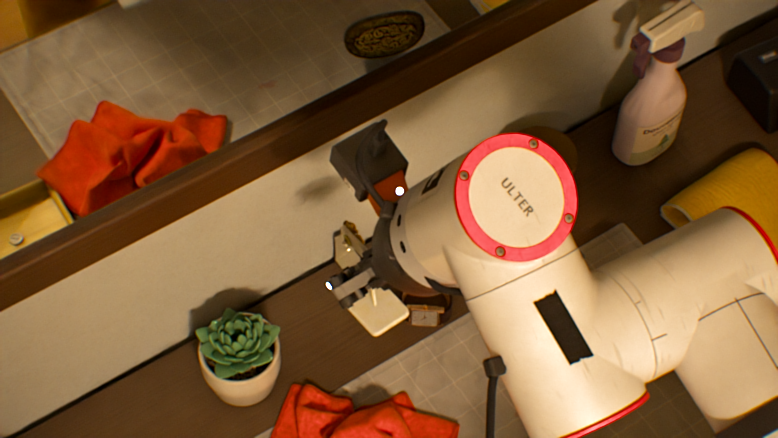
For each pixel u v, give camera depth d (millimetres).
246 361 1471
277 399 1535
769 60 1707
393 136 1530
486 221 888
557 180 906
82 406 1529
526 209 897
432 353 1566
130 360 1553
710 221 954
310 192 1515
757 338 912
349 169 1063
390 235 1012
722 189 1649
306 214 1543
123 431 1514
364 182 1010
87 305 1429
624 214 1667
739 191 1647
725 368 912
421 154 1591
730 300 921
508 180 897
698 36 1771
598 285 923
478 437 1514
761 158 1676
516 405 927
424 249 958
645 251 943
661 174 1698
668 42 1541
